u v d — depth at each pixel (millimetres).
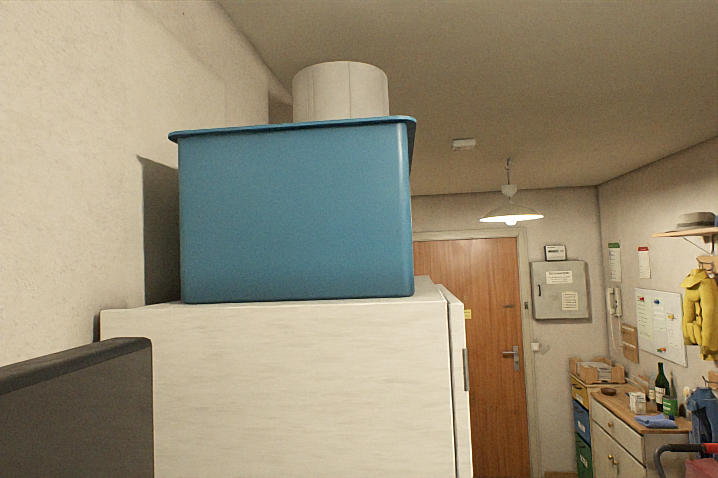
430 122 1937
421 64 1355
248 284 592
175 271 763
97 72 595
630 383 3240
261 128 590
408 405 502
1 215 447
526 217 2819
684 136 2358
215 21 971
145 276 678
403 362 505
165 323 543
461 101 1691
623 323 3559
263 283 590
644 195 3146
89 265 564
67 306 525
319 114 1073
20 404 310
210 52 939
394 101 1662
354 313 514
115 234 615
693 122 2102
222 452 526
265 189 596
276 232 592
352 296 580
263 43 1188
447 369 498
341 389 512
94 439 378
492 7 1060
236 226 598
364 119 576
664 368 2994
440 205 4115
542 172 3233
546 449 3900
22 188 472
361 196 584
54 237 511
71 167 542
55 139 519
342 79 1068
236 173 601
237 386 528
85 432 368
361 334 512
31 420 318
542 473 3895
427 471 496
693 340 2432
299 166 593
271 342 525
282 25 1102
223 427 527
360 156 586
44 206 499
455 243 4083
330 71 1070
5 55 460
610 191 3688
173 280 755
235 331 531
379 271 577
